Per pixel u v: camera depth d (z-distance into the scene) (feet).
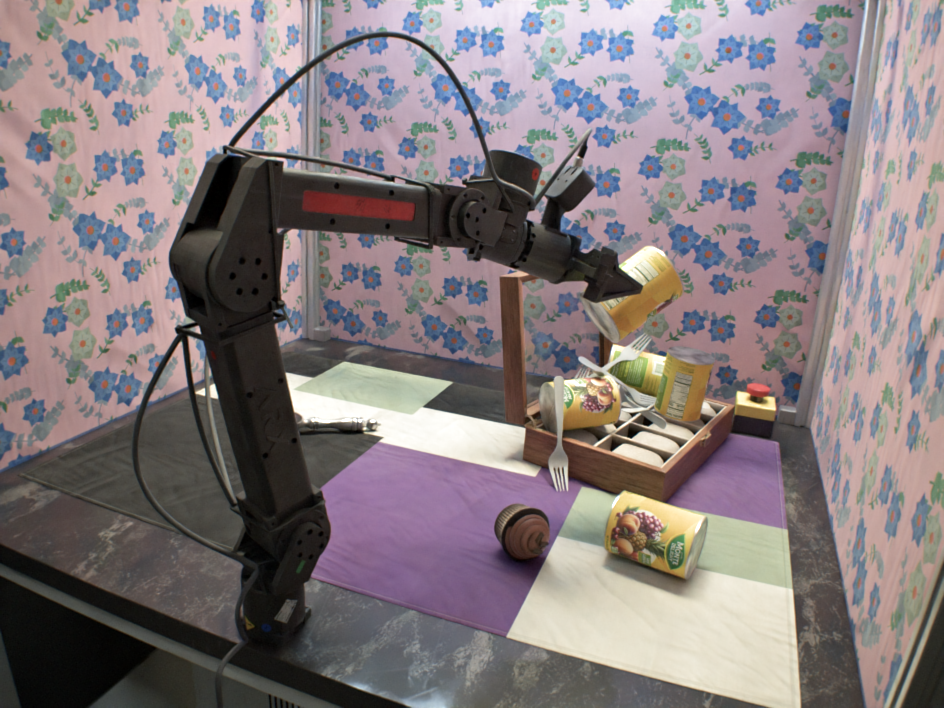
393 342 5.092
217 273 1.668
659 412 3.699
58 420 3.293
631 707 1.976
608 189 4.266
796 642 2.264
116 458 3.238
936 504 1.745
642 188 4.191
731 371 4.283
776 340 4.136
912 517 1.923
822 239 3.896
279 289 1.795
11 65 2.745
